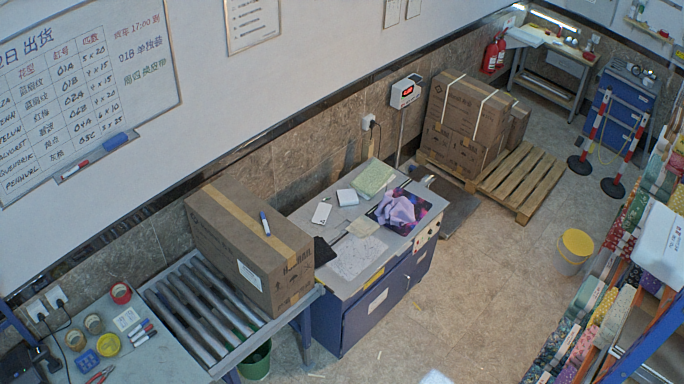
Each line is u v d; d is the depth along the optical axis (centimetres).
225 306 216.8
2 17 119.2
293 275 204.0
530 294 314.3
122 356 193.4
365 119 320.7
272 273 189.8
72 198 181.1
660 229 100.1
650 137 421.2
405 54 323.1
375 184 273.7
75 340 196.3
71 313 206.4
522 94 501.4
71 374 183.6
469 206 362.1
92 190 187.9
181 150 218.1
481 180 378.7
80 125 167.1
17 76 134.8
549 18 442.7
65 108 157.9
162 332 204.2
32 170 158.2
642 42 386.3
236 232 201.9
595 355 162.4
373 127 325.8
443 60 367.8
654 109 377.2
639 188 224.5
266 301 205.4
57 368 183.5
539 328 294.5
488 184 374.5
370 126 324.3
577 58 416.6
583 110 477.2
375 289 247.0
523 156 403.0
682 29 345.4
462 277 324.6
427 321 299.4
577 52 422.9
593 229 359.3
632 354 97.5
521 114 386.4
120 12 155.2
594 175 408.3
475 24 376.5
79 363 187.8
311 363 275.9
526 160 398.5
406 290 296.9
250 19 206.4
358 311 245.1
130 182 203.1
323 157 310.5
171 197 224.2
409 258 263.4
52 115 154.6
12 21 123.1
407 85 319.2
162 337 202.4
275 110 254.9
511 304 308.6
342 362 277.9
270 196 288.4
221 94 219.3
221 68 210.6
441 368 275.5
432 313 303.7
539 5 447.5
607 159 427.2
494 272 327.9
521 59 502.1
